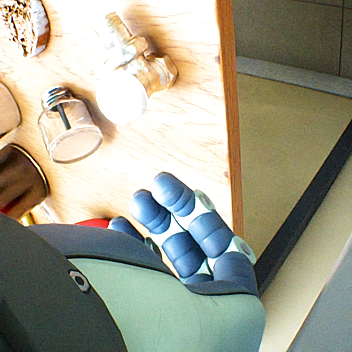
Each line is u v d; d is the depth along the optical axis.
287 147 0.881
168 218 0.178
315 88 1.032
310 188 0.711
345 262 0.101
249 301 0.119
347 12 0.952
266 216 0.747
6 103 0.487
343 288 0.096
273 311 0.607
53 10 0.370
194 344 0.091
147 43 0.315
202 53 0.307
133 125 0.398
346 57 1.020
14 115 0.499
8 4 0.377
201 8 0.285
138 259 0.083
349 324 0.089
